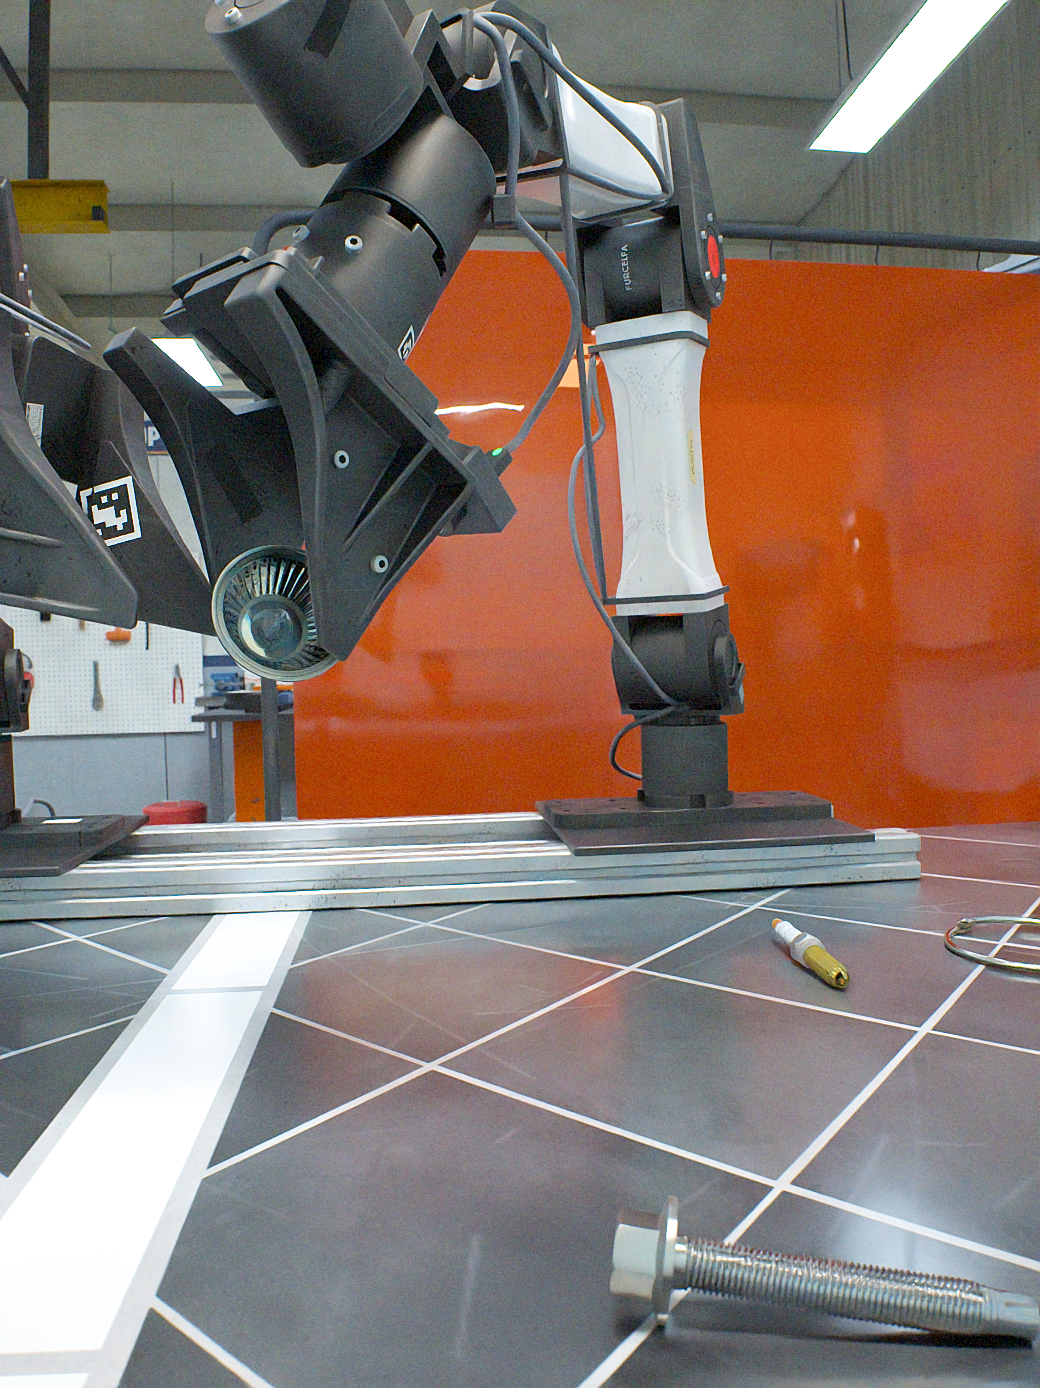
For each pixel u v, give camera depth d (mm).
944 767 1746
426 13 346
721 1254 211
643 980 447
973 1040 364
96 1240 246
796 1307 207
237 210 7066
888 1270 208
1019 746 1768
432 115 357
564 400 1645
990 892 589
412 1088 338
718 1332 208
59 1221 255
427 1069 354
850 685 1718
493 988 441
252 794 2605
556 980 450
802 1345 203
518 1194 267
